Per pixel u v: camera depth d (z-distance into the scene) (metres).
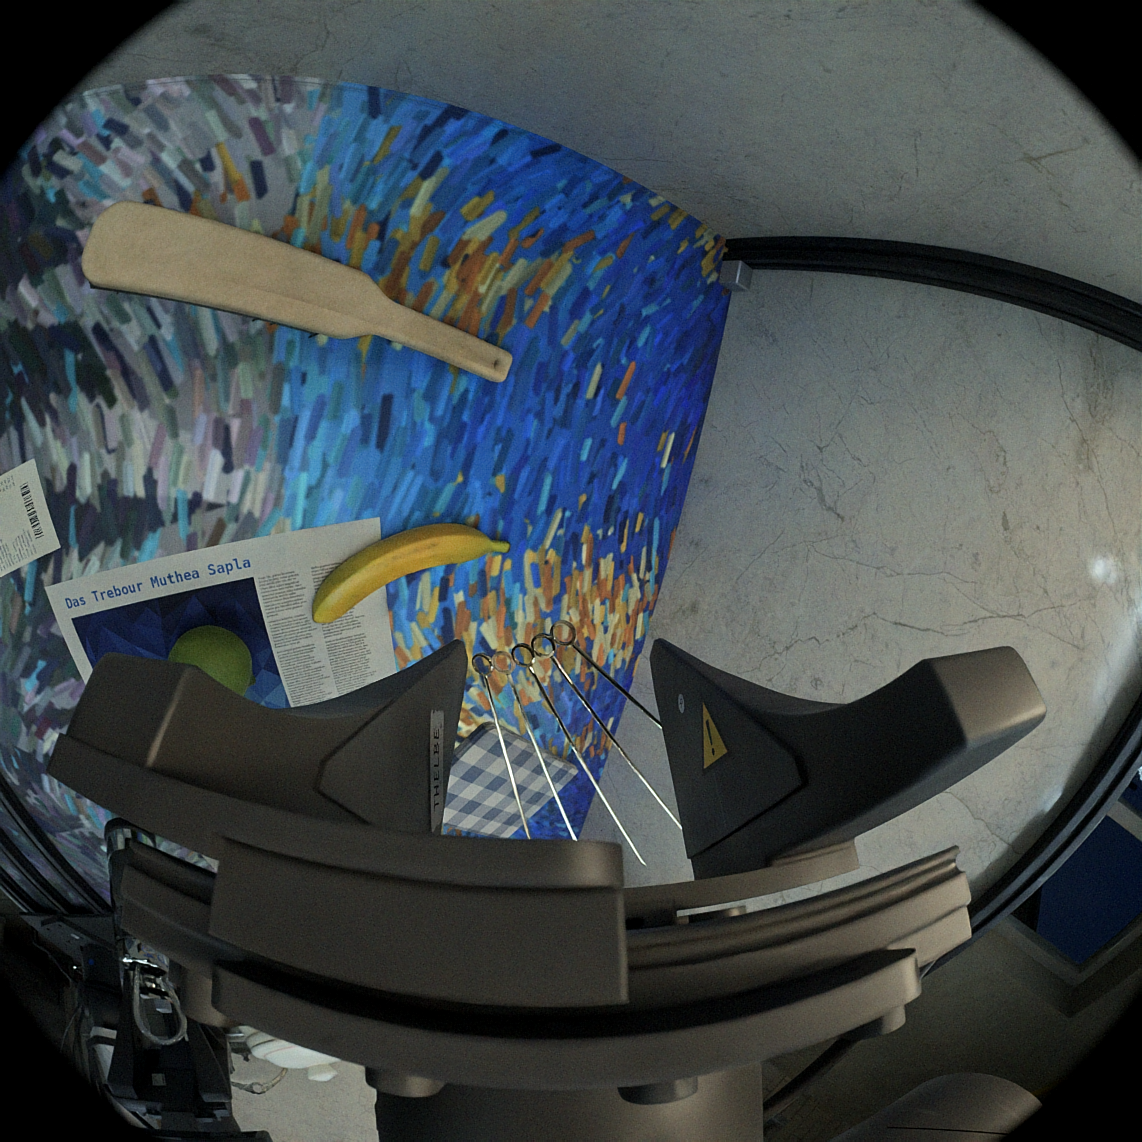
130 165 0.087
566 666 0.533
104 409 0.162
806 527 0.405
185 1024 0.098
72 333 0.121
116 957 0.210
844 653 0.380
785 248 0.340
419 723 0.097
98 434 0.165
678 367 0.434
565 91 0.175
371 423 0.291
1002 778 0.239
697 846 0.098
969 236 0.176
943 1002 0.660
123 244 0.081
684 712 0.111
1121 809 0.432
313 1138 0.220
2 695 0.139
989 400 0.238
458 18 0.096
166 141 0.094
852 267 0.300
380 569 0.315
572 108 0.196
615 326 0.370
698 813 0.099
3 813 0.131
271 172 0.158
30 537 0.145
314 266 0.169
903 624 0.329
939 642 0.301
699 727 0.100
